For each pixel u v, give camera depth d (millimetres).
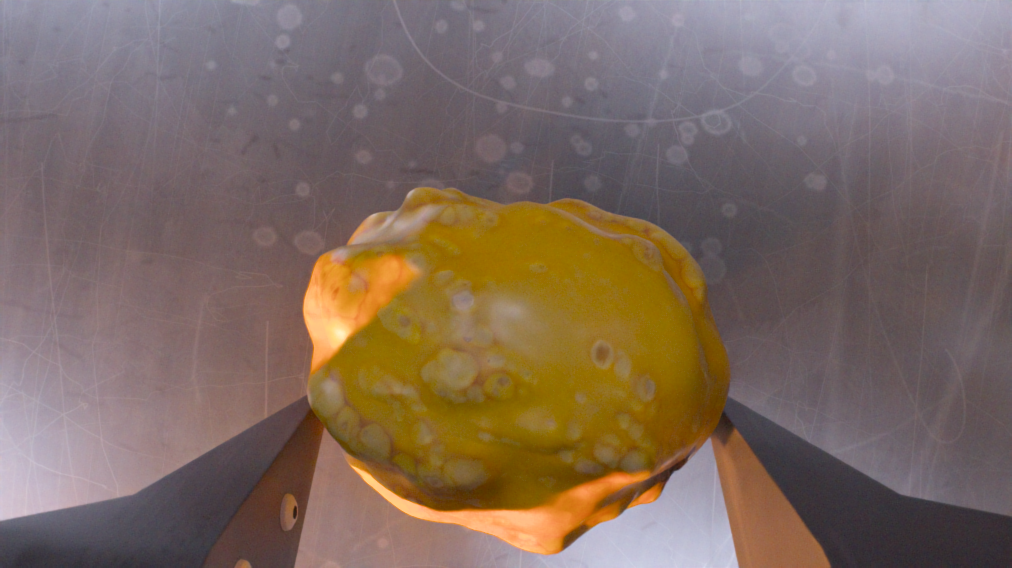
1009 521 88
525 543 117
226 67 151
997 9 162
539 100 157
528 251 103
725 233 162
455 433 101
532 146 157
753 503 110
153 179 152
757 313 164
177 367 156
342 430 109
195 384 156
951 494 171
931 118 163
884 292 166
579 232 105
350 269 108
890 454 169
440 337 99
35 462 155
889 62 161
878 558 82
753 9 158
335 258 112
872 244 165
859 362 167
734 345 164
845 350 166
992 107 164
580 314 97
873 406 168
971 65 163
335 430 110
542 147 157
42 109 149
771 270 163
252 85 152
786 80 160
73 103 149
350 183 155
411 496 112
